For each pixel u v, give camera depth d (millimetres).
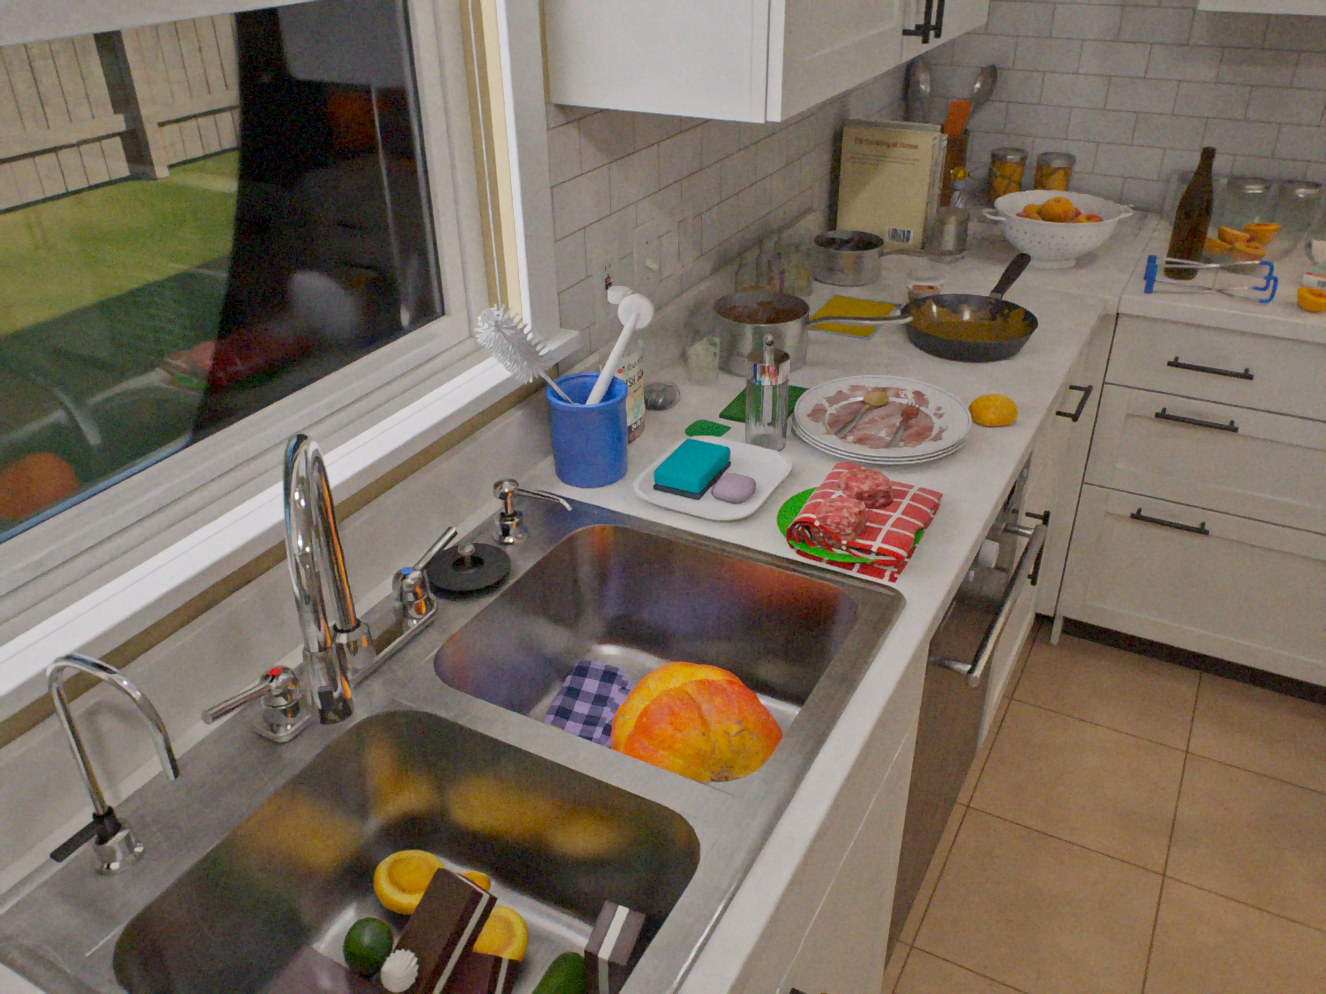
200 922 983
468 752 1123
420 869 1163
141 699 803
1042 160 2576
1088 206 2366
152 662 1054
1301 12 2070
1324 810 2200
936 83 2761
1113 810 2208
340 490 1203
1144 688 2527
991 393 1781
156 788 1039
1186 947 1930
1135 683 2543
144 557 1074
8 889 939
